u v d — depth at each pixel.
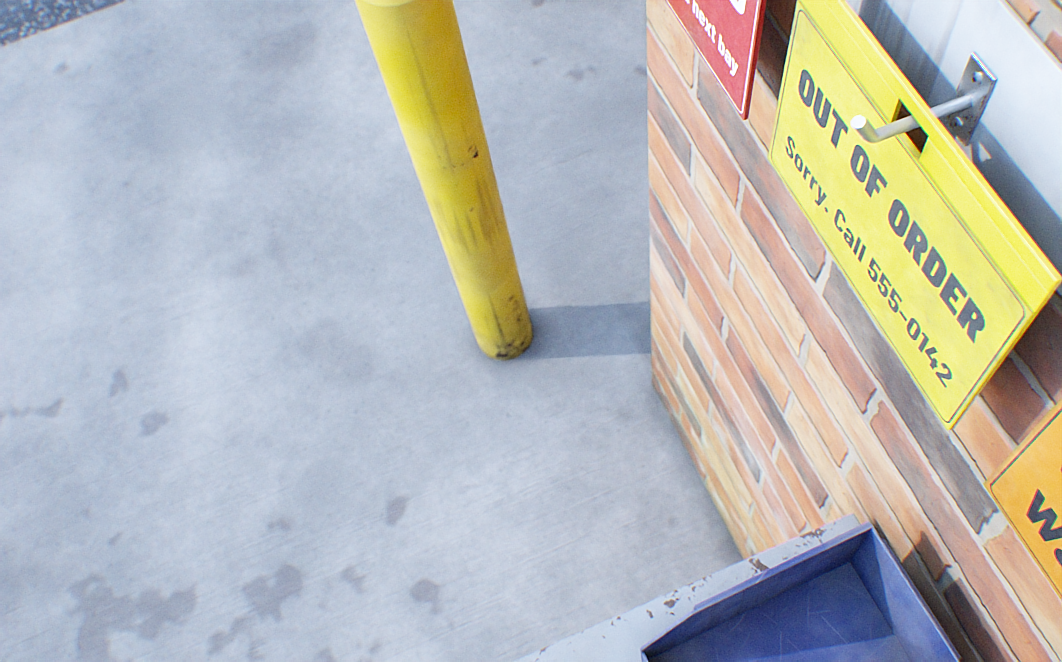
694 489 1.911
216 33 2.568
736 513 1.737
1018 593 0.819
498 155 2.302
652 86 1.213
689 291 1.434
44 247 2.338
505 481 1.961
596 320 2.090
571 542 1.894
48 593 1.973
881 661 0.993
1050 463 0.599
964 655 0.987
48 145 2.470
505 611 1.853
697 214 1.245
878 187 0.665
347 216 2.278
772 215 1.001
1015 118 0.570
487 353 2.070
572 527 1.906
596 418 1.996
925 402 0.838
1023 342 0.662
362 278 2.202
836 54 0.650
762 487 1.486
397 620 1.869
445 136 1.430
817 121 0.711
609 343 2.064
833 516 1.209
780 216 0.982
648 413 1.988
